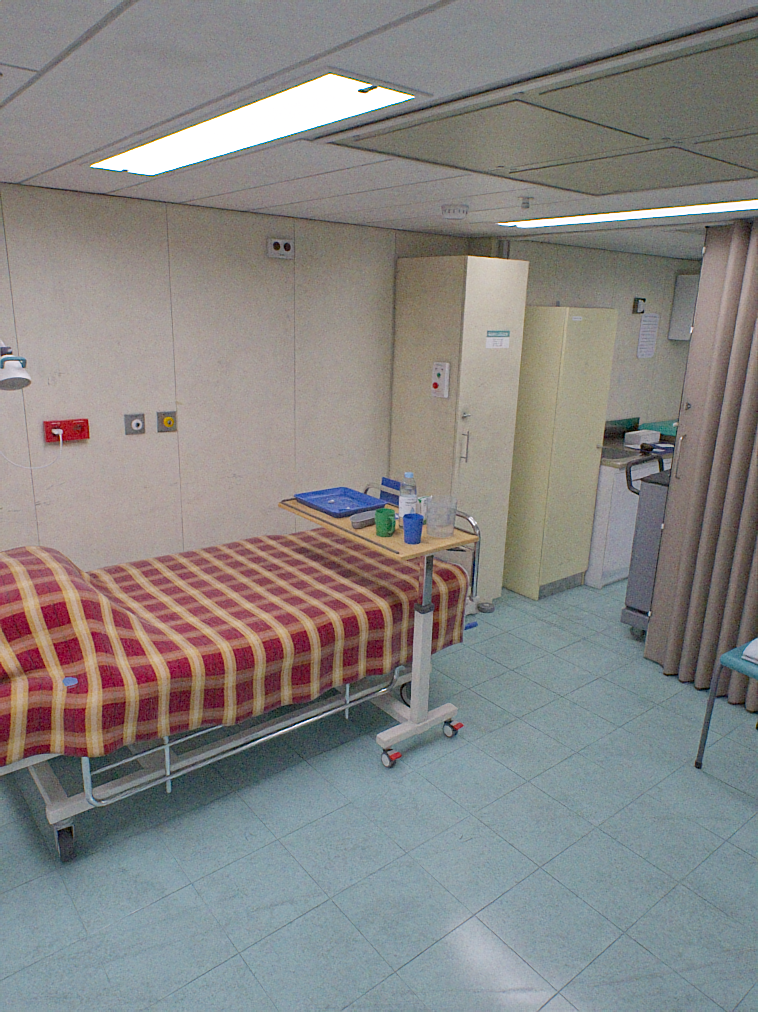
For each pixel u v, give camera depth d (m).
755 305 2.867
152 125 1.634
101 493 2.997
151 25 1.020
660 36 1.017
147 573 2.842
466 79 1.214
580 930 1.994
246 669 2.288
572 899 2.097
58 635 2.100
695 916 2.054
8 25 1.041
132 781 2.220
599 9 0.919
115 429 2.971
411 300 3.633
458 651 3.575
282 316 3.338
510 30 0.995
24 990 1.777
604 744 2.847
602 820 2.423
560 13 0.934
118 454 3.003
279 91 1.299
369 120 1.524
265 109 1.429
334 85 1.257
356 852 2.247
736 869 2.232
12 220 2.566
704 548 3.148
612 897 2.109
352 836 2.314
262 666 2.325
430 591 2.598
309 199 2.680
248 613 2.507
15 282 2.617
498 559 3.965
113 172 2.240
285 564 2.987
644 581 3.634
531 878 2.168
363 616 2.590
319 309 3.455
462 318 3.379
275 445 3.478
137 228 2.840
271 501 3.540
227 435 3.302
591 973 1.867
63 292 2.725
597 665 3.480
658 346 5.093
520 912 2.046
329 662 2.518
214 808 2.421
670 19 0.945
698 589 3.202
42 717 1.985
